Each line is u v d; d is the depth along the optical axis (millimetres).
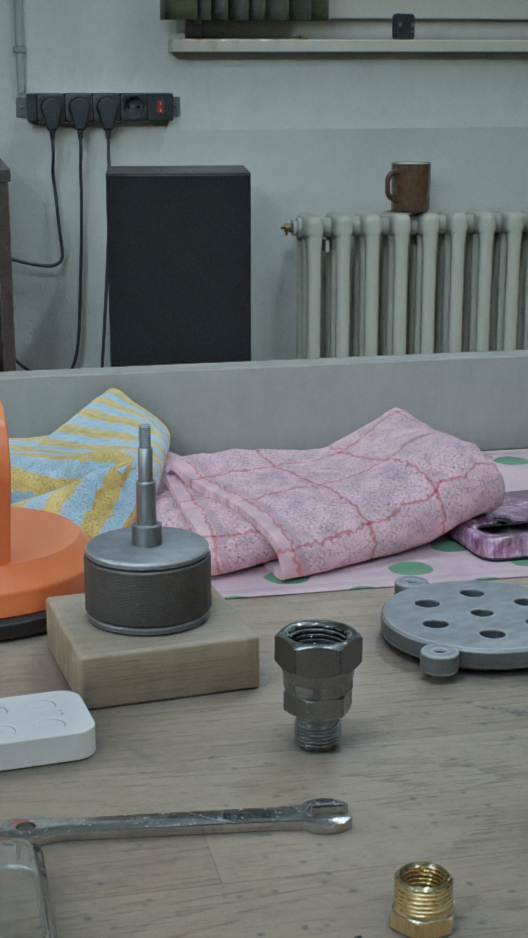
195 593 589
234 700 582
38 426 887
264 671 609
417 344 3170
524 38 3301
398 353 3120
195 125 3066
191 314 2783
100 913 436
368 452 794
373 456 786
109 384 889
